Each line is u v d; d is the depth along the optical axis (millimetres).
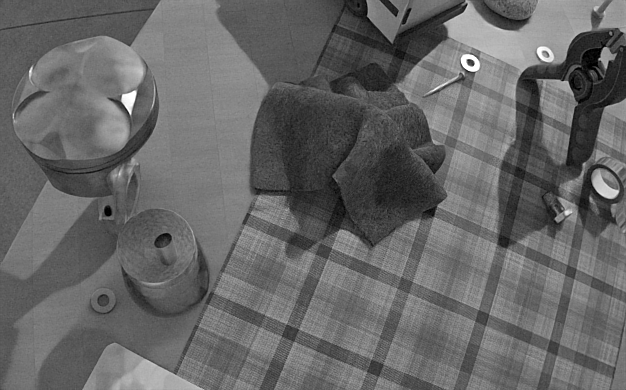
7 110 1509
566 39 573
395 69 543
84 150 312
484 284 473
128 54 339
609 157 480
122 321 455
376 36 556
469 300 468
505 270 478
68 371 440
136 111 325
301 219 488
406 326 460
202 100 525
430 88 538
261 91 530
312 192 496
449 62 550
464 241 486
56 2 1641
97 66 331
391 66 544
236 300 463
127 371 441
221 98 526
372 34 557
